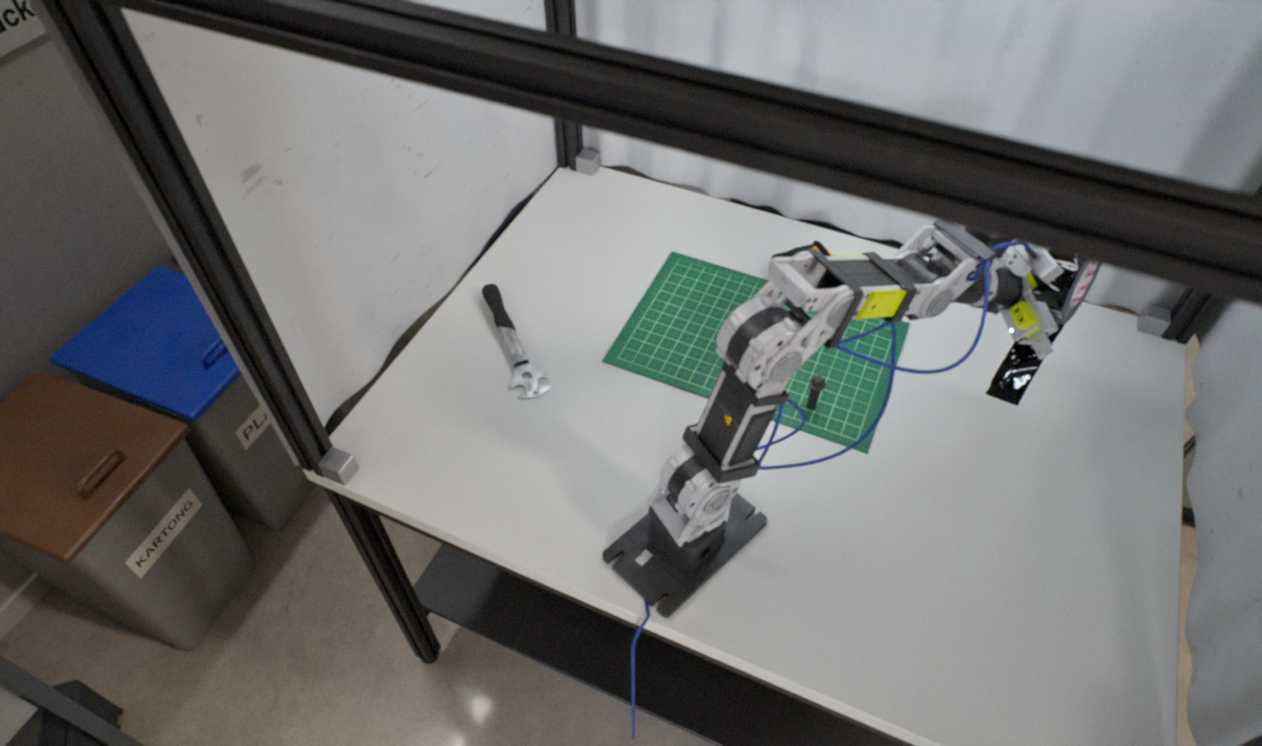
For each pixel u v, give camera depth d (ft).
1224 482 3.639
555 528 3.818
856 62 4.398
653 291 4.819
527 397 4.311
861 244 5.100
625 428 4.189
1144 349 4.525
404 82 3.848
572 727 5.677
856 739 4.889
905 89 4.361
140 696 5.818
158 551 5.324
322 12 1.837
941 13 4.013
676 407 4.275
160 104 2.538
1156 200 1.382
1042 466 4.025
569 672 5.163
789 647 3.444
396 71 1.868
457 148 4.434
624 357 4.487
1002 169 1.439
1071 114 4.091
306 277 3.710
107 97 2.458
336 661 5.981
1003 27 3.937
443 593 5.512
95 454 5.029
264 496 6.297
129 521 4.994
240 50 2.962
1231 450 3.623
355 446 4.122
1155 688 3.321
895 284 3.022
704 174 5.366
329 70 3.410
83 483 4.766
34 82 5.132
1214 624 3.276
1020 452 4.080
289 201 3.443
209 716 5.727
